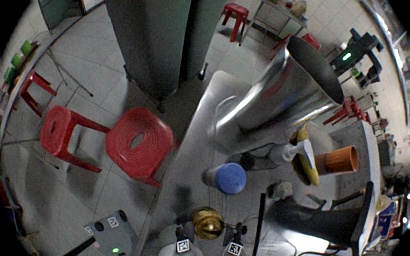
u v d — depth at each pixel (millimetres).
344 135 434
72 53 966
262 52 1627
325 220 211
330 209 248
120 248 509
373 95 1323
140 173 468
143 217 755
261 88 182
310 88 111
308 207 262
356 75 959
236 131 278
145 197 809
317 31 1335
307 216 253
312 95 114
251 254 199
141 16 304
